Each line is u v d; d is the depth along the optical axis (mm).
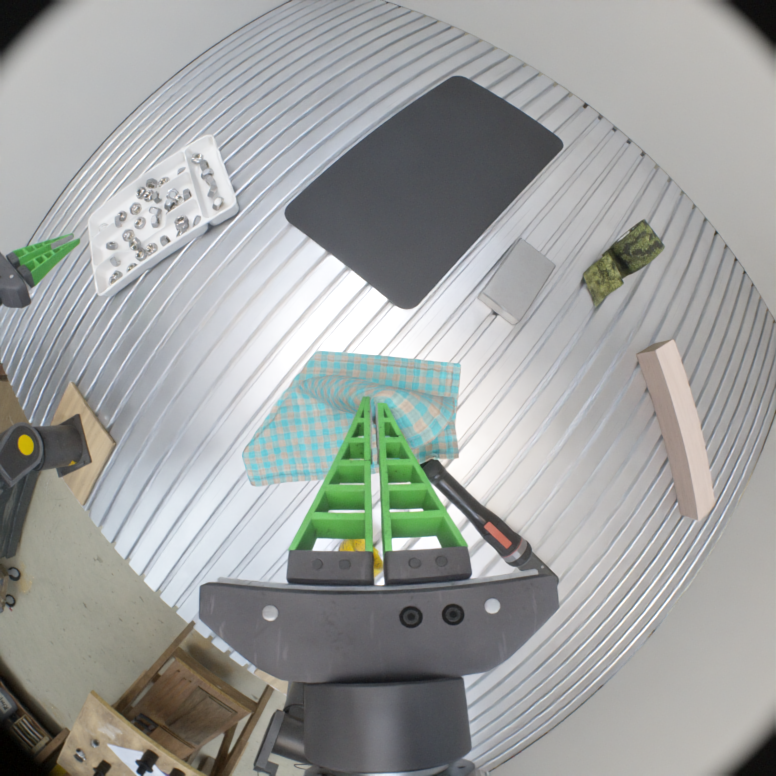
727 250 437
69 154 380
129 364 413
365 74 446
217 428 424
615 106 405
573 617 407
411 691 77
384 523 139
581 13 278
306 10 448
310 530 140
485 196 425
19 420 1020
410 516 142
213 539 405
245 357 416
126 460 407
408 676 87
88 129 377
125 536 402
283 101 434
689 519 415
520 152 430
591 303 425
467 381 418
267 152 429
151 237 413
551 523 413
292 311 419
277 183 436
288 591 107
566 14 296
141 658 1168
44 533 1185
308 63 439
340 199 422
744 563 331
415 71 440
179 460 409
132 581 1191
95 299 424
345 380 282
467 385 419
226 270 420
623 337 424
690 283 431
